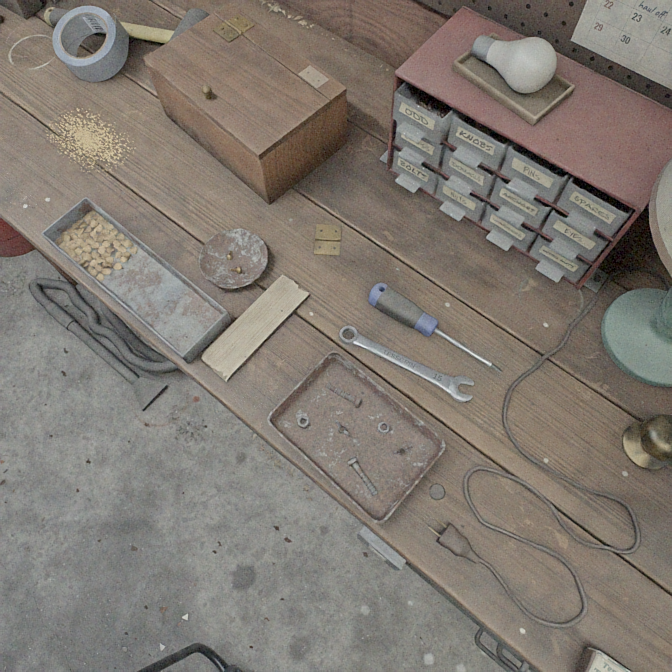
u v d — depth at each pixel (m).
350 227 0.837
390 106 0.924
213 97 0.790
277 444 0.704
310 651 1.381
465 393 0.725
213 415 1.626
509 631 0.616
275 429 0.683
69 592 1.447
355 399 0.709
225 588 1.442
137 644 1.396
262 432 0.711
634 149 0.641
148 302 0.785
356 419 0.711
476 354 0.734
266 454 1.578
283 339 0.761
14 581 1.461
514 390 0.725
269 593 1.435
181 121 0.887
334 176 0.869
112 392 1.662
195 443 1.595
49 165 0.890
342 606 1.420
